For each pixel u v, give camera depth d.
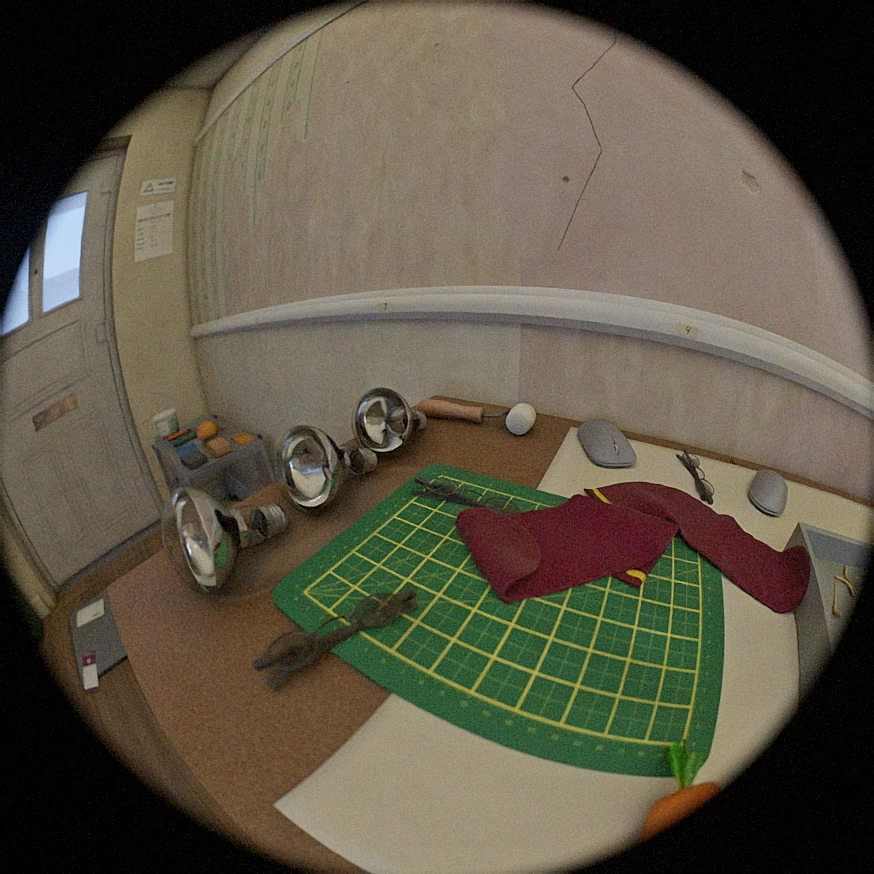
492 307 0.483
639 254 0.346
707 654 0.118
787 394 0.272
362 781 0.087
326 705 0.127
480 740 0.110
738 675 0.093
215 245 0.891
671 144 0.222
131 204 0.660
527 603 0.186
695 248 0.292
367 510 0.287
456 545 0.240
